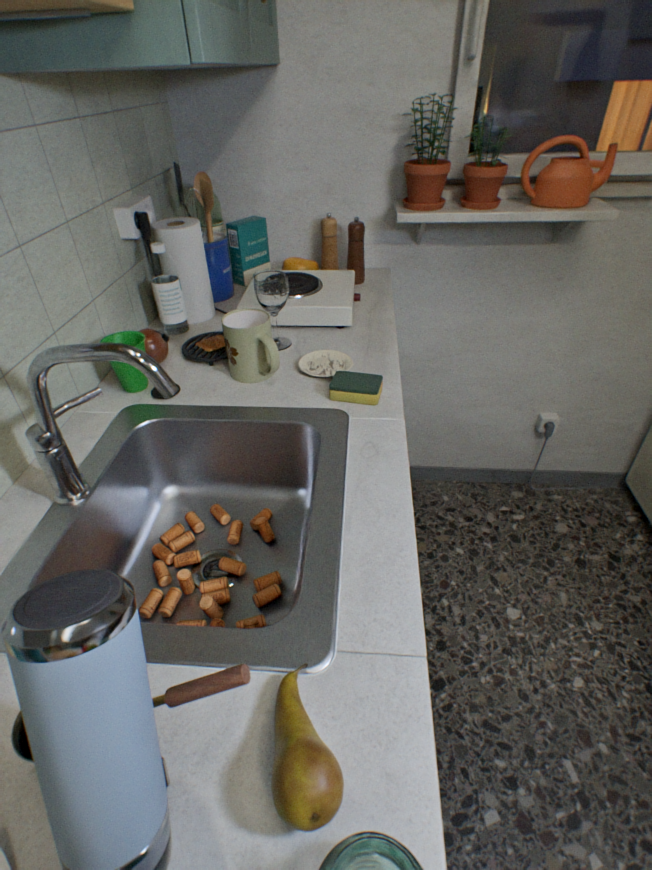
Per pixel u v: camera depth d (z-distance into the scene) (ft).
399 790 1.397
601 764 3.952
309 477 3.030
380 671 1.673
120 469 2.707
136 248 3.776
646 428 5.939
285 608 2.489
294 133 4.350
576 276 4.904
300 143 4.394
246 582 2.633
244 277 4.603
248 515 3.021
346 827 1.333
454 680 4.525
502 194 4.421
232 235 4.419
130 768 1.085
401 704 1.584
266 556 2.765
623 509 6.164
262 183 4.623
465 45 3.910
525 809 3.730
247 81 4.145
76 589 1.065
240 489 3.138
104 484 2.547
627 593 5.200
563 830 3.622
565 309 5.121
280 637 1.777
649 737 4.097
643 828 3.617
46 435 2.136
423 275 5.028
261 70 4.090
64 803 1.043
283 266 4.708
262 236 4.583
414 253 4.900
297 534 2.881
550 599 5.171
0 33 2.182
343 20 3.850
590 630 4.878
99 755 1.027
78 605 1.008
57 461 2.221
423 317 5.308
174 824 1.350
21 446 2.557
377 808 1.365
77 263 3.010
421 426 6.206
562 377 5.611
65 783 1.025
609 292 4.974
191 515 2.939
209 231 4.020
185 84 4.195
